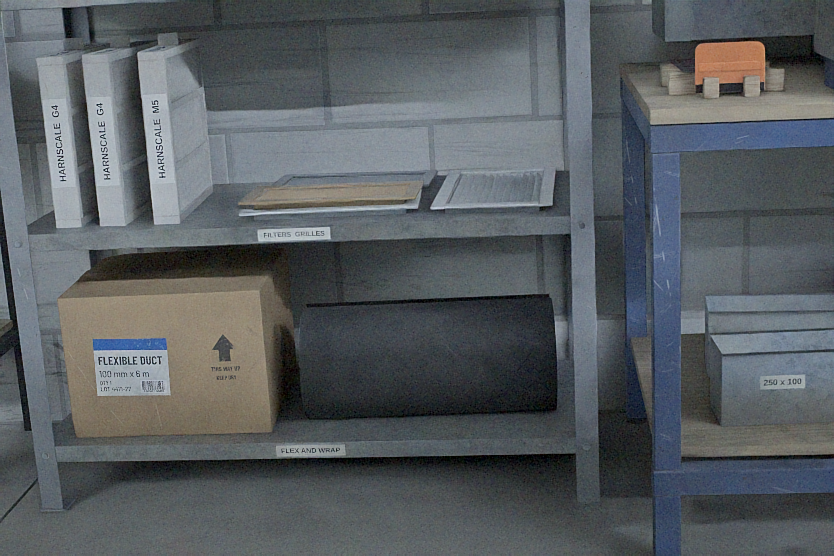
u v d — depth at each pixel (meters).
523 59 2.547
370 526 2.243
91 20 2.599
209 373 2.335
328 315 2.352
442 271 2.664
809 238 2.586
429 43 2.555
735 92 1.988
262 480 2.461
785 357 2.079
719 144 1.870
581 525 2.203
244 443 2.315
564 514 2.248
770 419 2.105
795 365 2.082
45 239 2.253
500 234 2.184
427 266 2.664
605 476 2.394
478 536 2.184
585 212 2.159
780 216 2.580
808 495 2.266
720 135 1.867
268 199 2.261
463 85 2.569
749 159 2.557
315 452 2.307
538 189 2.367
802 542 2.096
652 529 2.173
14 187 2.230
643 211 2.531
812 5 2.187
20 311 2.285
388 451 2.295
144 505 2.377
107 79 2.222
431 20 2.545
